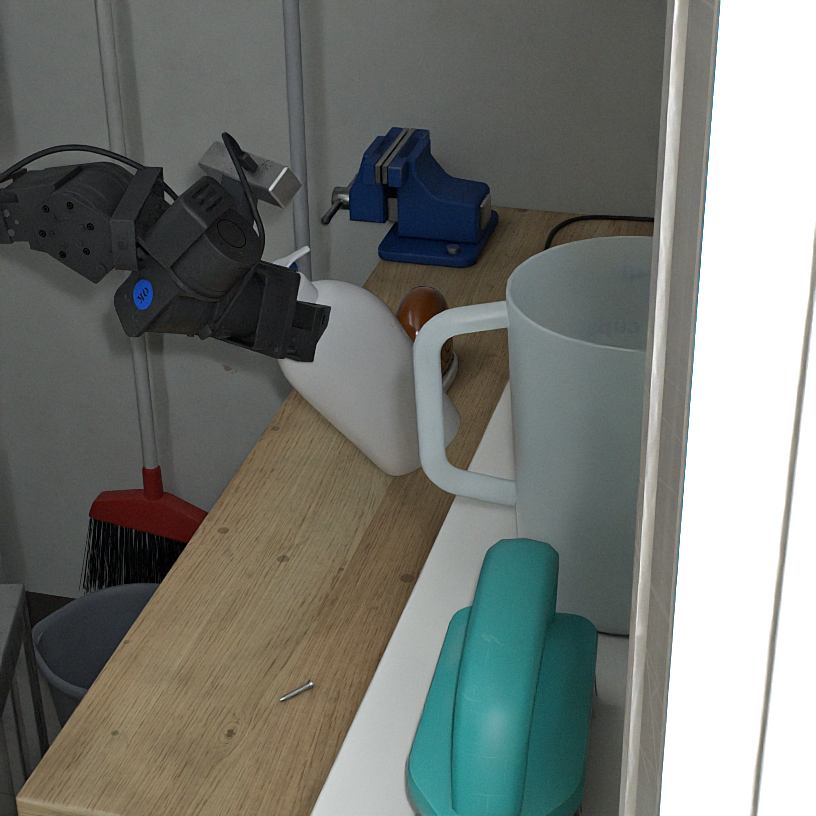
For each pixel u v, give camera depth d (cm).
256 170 132.1
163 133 244.9
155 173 132.6
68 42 241.9
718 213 11.5
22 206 131.2
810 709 12.4
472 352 197.3
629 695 19.8
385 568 159.6
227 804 132.1
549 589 63.6
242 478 174.0
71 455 278.0
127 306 132.0
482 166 234.2
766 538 12.5
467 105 230.5
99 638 269.6
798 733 12.6
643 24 218.8
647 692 18.9
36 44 243.4
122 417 271.5
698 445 12.4
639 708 19.6
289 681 145.2
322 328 139.8
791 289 11.5
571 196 232.9
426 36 227.3
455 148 234.0
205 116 241.8
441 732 63.2
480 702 59.2
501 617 61.8
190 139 244.2
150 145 246.4
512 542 66.0
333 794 65.9
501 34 224.5
